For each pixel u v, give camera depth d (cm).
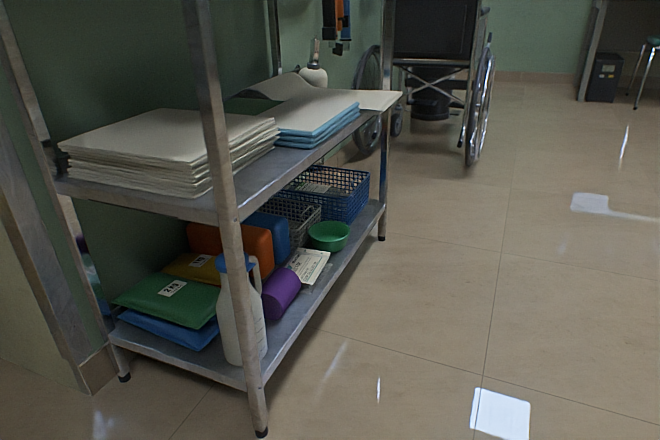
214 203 70.2
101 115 93.3
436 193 198.8
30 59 78.1
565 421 94.0
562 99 350.8
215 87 58.3
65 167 83.8
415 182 210.5
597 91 335.6
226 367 89.2
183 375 108.2
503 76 418.2
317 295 109.3
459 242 160.5
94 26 88.4
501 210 182.2
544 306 127.5
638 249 153.1
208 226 115.8
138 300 96.6
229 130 82.0
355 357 111.9
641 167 219.7
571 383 102.9
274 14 139.7
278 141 94.6
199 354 92.6
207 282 105.6
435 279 140.7
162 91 108.0
